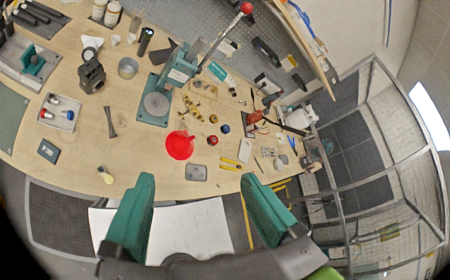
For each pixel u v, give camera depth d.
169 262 0.218
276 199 0.086
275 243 0.058
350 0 0.615
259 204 0.082
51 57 0.170
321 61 0.777
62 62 0.212
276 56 0.938
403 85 1.507
